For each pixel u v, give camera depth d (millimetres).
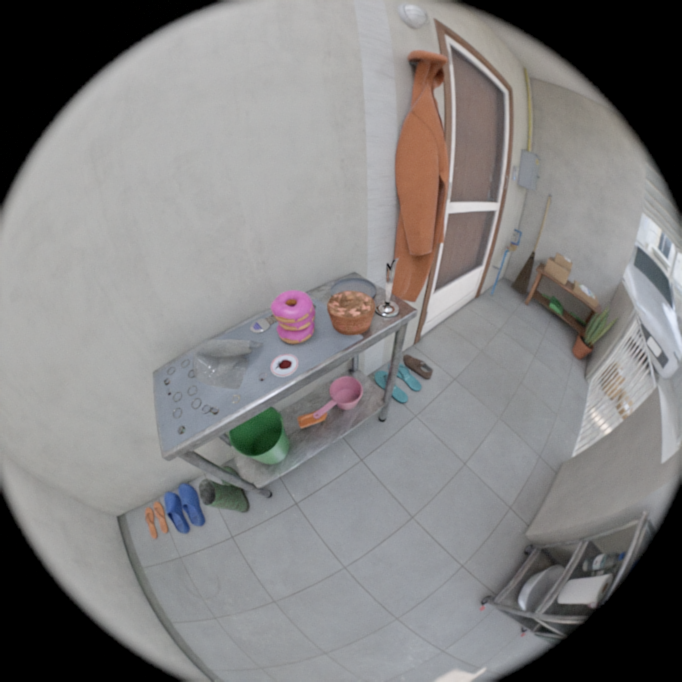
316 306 693
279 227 569
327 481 1000
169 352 564
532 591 296
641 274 976
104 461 522
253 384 504
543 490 754
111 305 371
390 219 783
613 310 986
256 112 310
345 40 191
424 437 1122
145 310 451
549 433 980
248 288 627
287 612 507
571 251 1346
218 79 186
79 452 410
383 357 1423
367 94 385
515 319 1740
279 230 574
